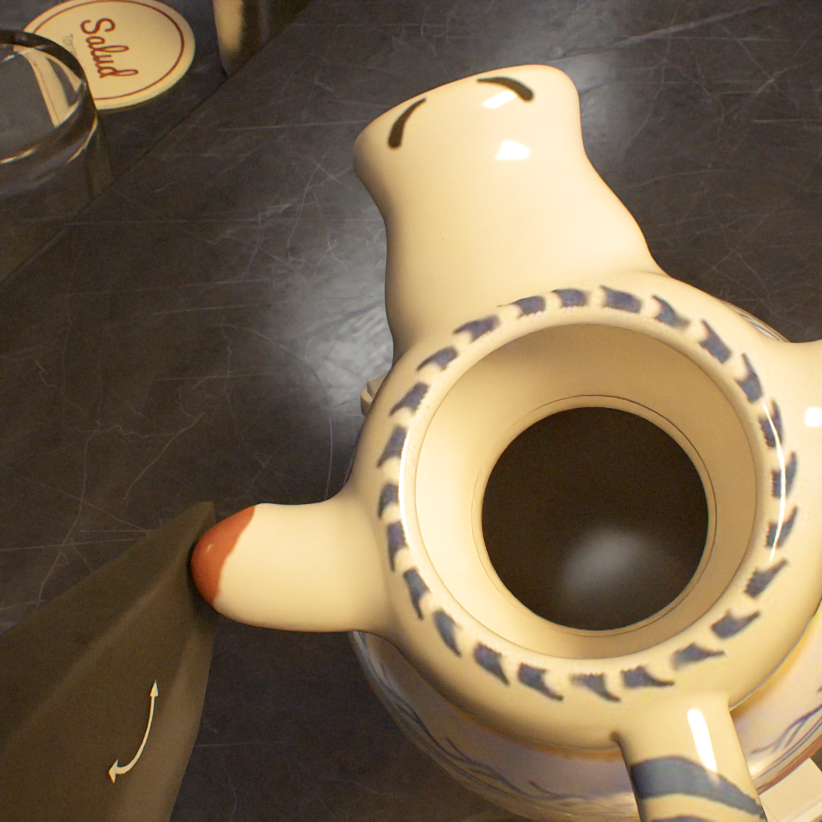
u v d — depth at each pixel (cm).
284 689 34.5
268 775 33.1
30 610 35.8
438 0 52.5
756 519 10.3
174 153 46.8
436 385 10.9
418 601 10.6
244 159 46.7
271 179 46.1
